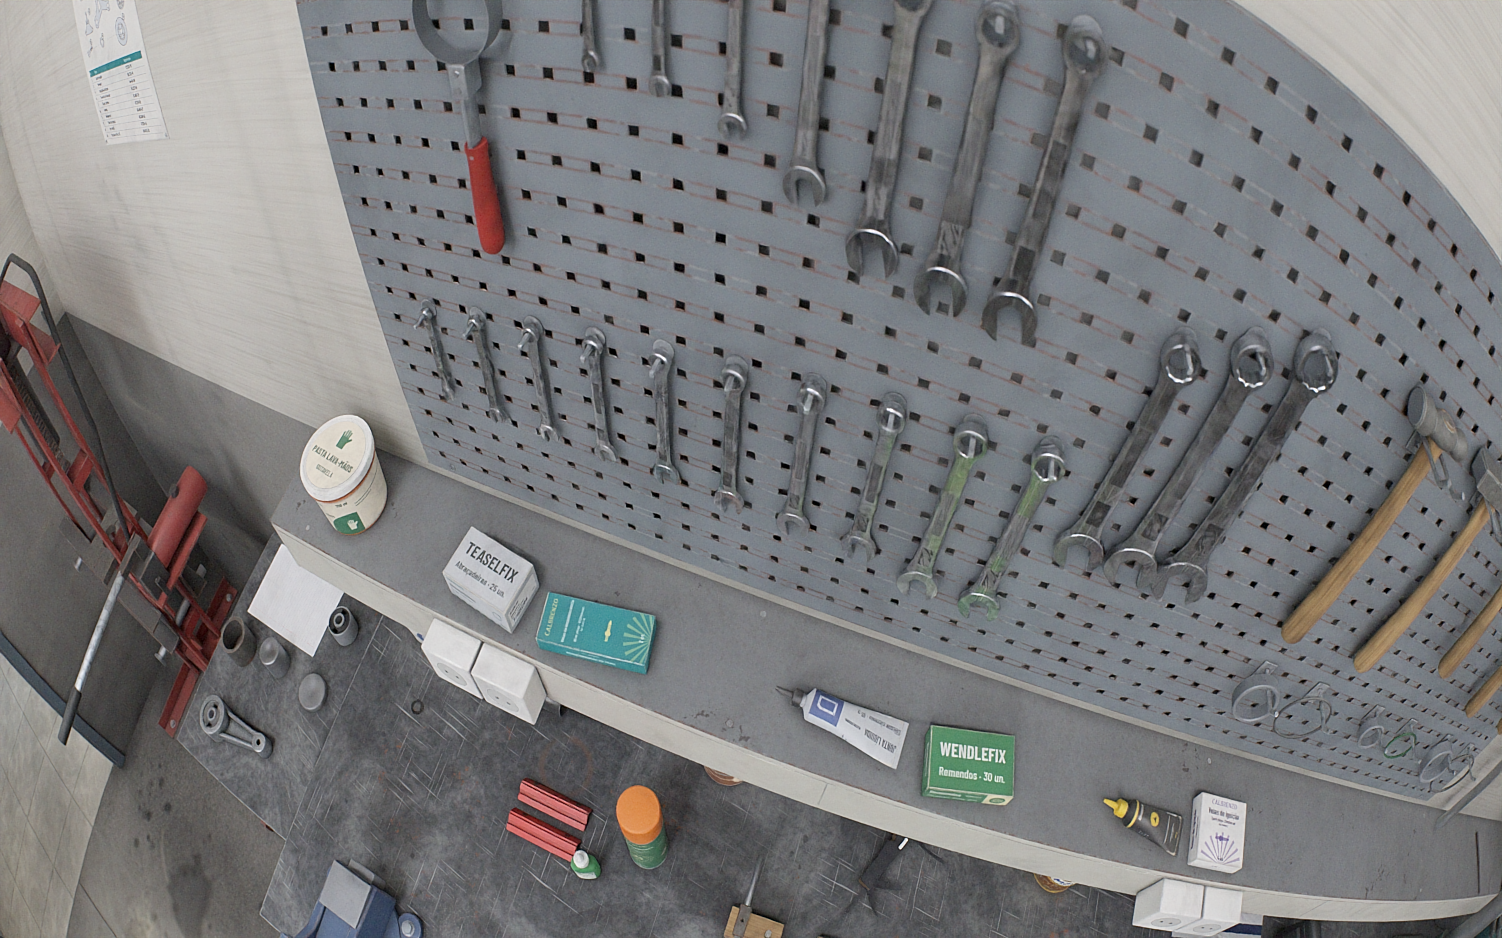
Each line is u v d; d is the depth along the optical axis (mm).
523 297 732
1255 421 506
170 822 1843
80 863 1654
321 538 1033
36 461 1232
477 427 931
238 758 1246
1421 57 226
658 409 763
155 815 1842
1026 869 931
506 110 572
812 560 877
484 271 723
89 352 1503
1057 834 848
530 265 696
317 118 658
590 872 1075
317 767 1165
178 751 1980
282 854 1072
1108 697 862
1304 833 807
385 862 1094
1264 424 503
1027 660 867
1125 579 703
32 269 764
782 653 974
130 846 1757
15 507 1292
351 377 1002
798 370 677
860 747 895
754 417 742
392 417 1037
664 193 588
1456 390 353
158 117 714
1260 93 333
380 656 1285
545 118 567
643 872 1124
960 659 916
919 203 536
